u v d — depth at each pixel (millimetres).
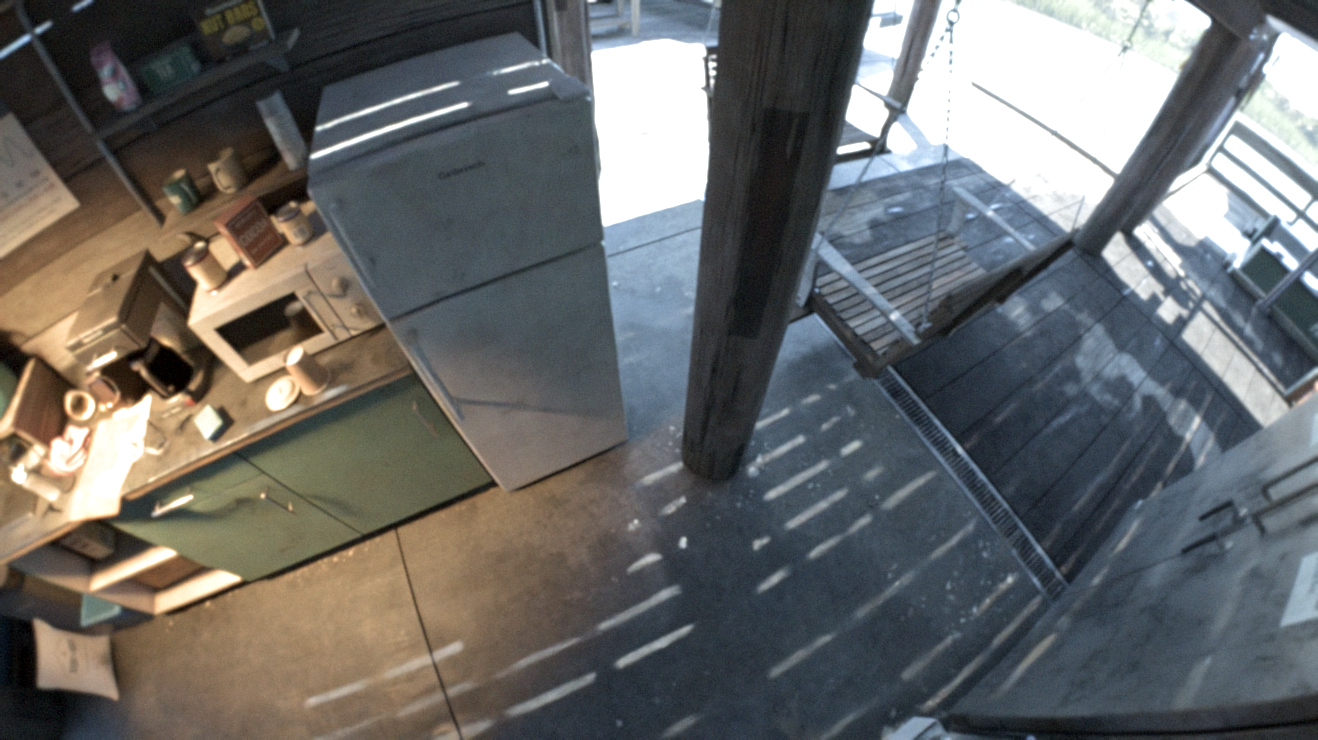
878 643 1525
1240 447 1090
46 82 521
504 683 1421
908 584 1653
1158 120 2128
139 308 819
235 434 971
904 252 2365
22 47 434
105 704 1060
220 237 1085
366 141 748
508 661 1468
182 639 1318
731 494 1878
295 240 965
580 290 1200
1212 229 3571
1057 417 2109
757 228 920
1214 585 700
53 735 870
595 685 1439
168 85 666
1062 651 1052
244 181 934
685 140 3533
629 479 1907
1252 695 380
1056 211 3318
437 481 1599
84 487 822
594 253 1129
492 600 1594
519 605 1591
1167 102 2020
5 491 758
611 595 1631
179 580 1375
